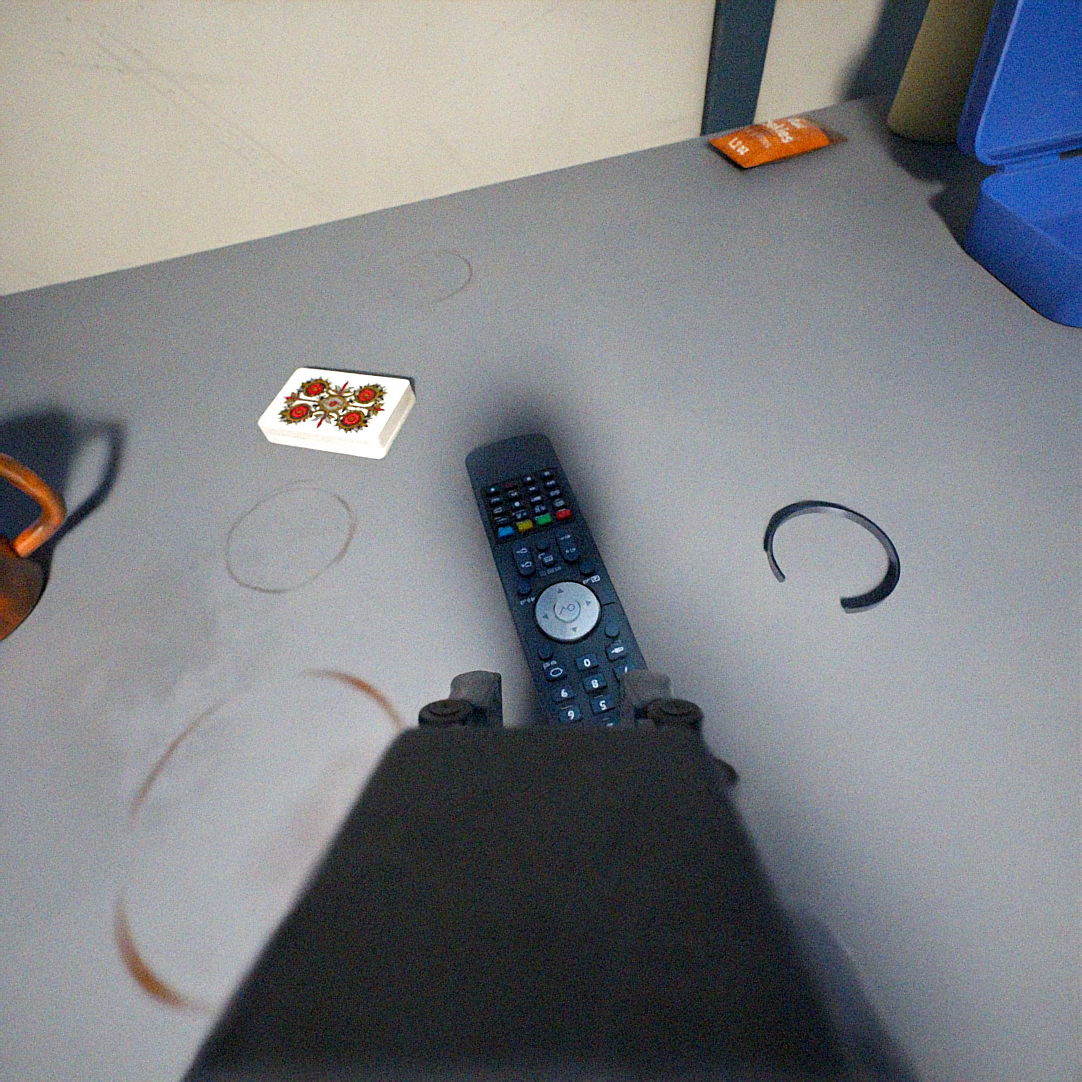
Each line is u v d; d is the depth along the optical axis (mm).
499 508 304
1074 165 415
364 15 502
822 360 378
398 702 270
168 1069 202
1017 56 396
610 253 477
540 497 305
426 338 432
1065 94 414
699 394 370
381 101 552
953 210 466
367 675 280
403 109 562
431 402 390
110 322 489
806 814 227
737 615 280
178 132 530
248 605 310
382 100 552
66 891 237
